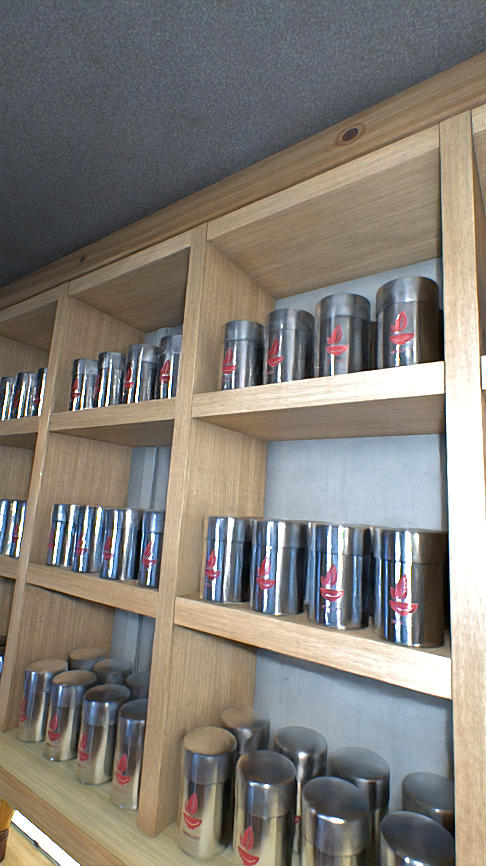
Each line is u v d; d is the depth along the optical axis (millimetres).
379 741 566
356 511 639
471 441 380
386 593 406
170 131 548
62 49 456
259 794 439
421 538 400
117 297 824
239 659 649
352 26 418
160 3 408
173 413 602
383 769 479
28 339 1075
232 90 489
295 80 473
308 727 622
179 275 732
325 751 516
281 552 482
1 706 705
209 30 429
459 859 332
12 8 420
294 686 645
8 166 623
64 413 758
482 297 450
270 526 489
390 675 384
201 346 610
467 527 370
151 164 603
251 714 588
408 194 517
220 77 475
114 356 734
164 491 872
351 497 648
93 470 858
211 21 421
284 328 534
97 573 672
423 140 461
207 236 629
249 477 696
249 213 589
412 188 508
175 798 525
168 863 461
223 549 525
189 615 523
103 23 428
